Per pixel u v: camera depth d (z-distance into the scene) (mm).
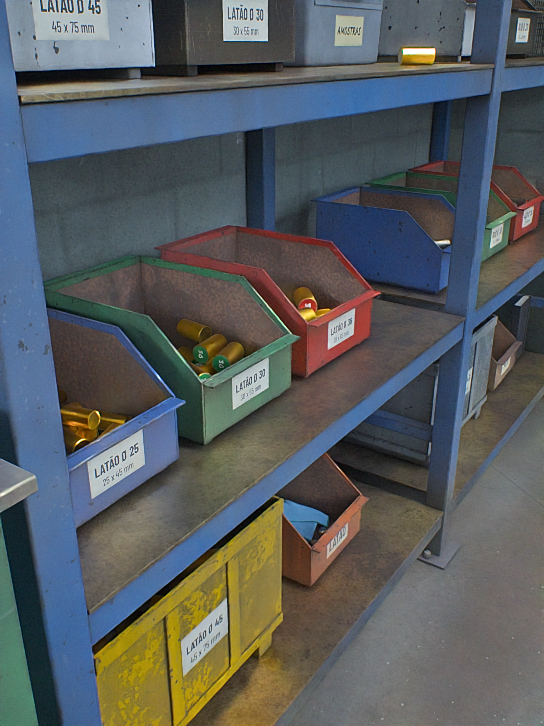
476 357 1934
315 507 1637
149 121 634
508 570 1696
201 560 1167
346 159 2056
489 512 1906
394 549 1549
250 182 1679
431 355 1372
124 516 857
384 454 1908
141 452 883
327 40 1146
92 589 742
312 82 831
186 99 666
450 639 1500
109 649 907
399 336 1384
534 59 1686
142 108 624
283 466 985
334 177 2024
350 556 1528
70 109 563
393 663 1442
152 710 1029
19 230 544
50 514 638
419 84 1062
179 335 1253
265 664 1262
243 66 973
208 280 1172
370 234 1637
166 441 923
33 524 624
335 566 1499
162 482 924
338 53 1185
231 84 709
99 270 1174
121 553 795
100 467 826
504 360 2216
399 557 1525
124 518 854
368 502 1708
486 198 1412
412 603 1597
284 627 1342
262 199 1676
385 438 1859
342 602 1402
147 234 1461
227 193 1645
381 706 1348
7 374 565
